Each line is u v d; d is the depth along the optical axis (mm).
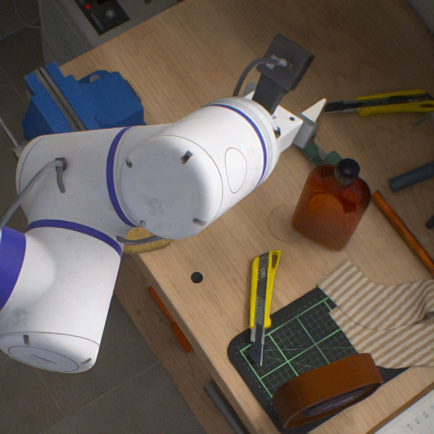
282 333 1525
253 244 1570
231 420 2115
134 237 1560
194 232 966
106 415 2384
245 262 1561
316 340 1523
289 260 1564
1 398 2390
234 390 1500
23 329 967
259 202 1592
